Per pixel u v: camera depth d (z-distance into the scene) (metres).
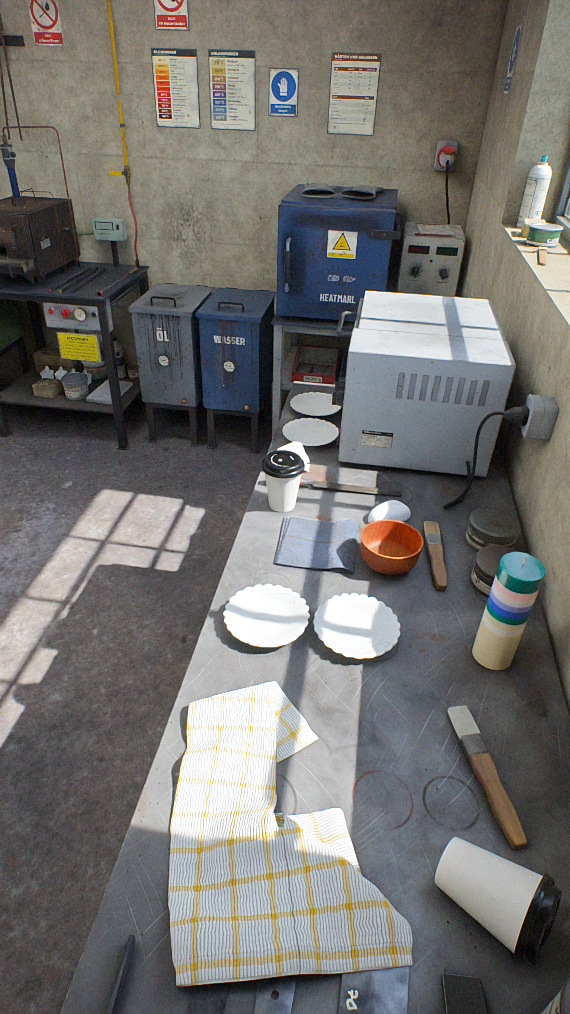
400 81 2.650
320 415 1.660
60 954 1.405
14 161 2.817
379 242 2.461
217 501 2.908
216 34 2.664
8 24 2.773
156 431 3.352
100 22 2.710
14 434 3.390
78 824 1.648
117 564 2.519
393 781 0.825
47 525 2.723
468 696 0.942
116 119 2.922
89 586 2.408
